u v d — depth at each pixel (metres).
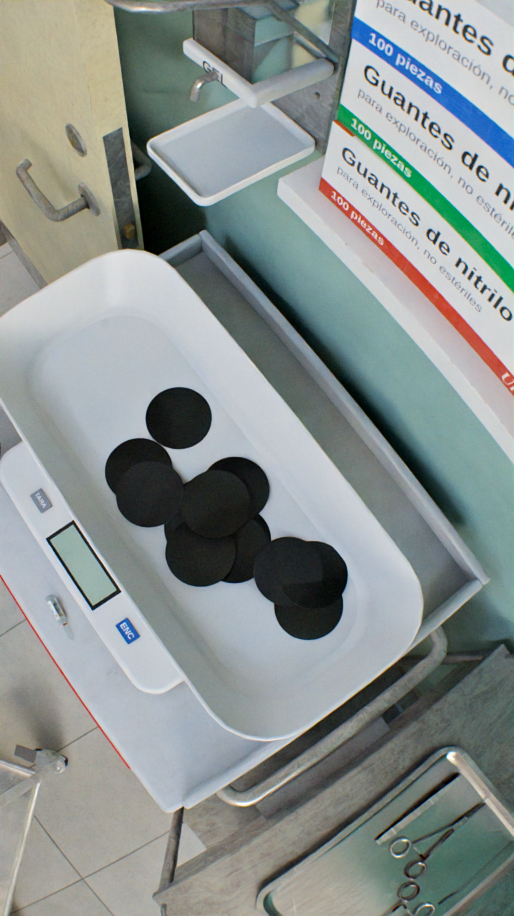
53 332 0.799
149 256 0.768
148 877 1.422
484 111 0.245
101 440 0.764
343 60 0.484
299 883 0.720
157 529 0.729
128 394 0.782
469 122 0.257
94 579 0.731
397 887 0.709
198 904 0.715
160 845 1.453
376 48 0.274
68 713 1.573
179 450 0.758
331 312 0.820
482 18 0.207
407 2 0.234
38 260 1.637
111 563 0.659
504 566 0.775
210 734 0.718
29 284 1.976
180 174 0.594
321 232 0.408
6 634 1.641
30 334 0.780
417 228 0.345
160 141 0.605
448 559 0.777
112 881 1.418
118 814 1.483
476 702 0.794
